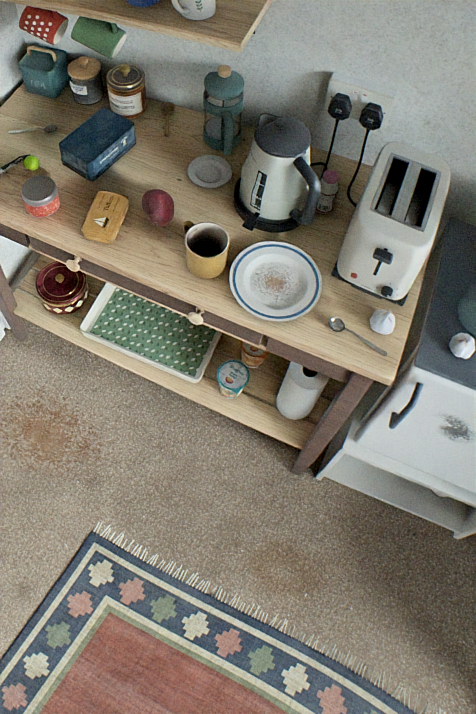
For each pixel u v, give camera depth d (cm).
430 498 146.5
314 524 155.8
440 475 122.4
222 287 119.1
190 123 150.2
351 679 125.7
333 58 117.9
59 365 207.5
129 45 150.4
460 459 112.4
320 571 146.4
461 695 119.6
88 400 197.2
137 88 147.6
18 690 140.6
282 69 128.2
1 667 145.6
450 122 109.9
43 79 161.7
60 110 162.3
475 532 131.9
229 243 125.5
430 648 126.3
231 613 144.5
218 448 177.9
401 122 118.1
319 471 162.7
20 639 150.4
